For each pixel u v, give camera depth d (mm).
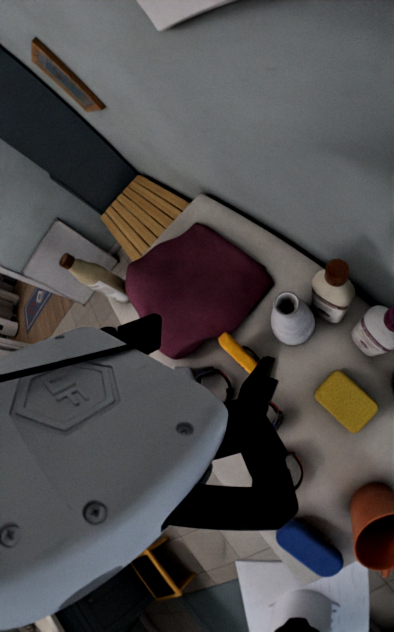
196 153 484
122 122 627
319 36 92
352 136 158
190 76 238
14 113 724
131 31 195
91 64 349
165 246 646
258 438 81
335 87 126
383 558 154
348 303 292
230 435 100
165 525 57
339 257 379
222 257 562
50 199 1544
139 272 581
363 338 309
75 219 1789
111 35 220
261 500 57
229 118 279
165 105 362
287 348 440
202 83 239
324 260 444
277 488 61
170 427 63
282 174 314
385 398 314
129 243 1050
